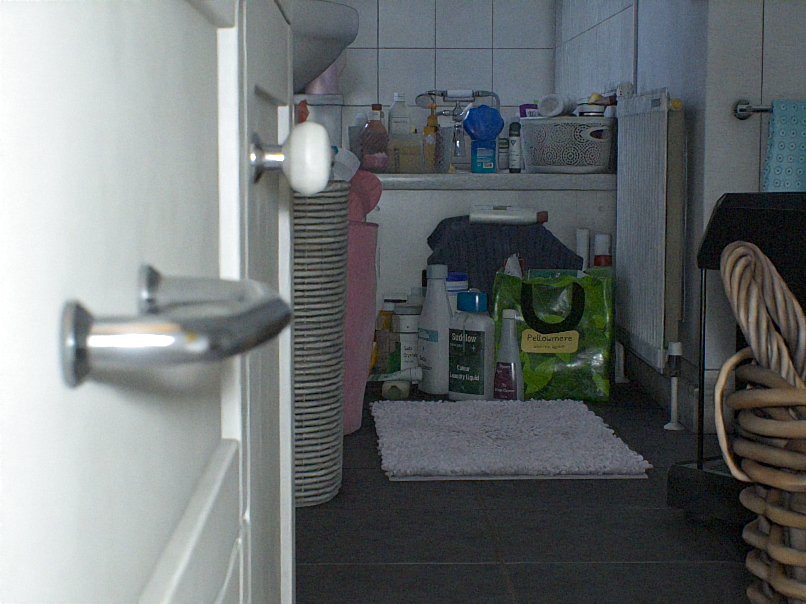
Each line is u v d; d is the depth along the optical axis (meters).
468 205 4.136
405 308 3.860
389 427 3.144
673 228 3.281
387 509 2.507
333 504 2.540
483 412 3.328
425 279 4.065
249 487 0.634
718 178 3.168
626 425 3.289
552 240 3.932
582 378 3.610
